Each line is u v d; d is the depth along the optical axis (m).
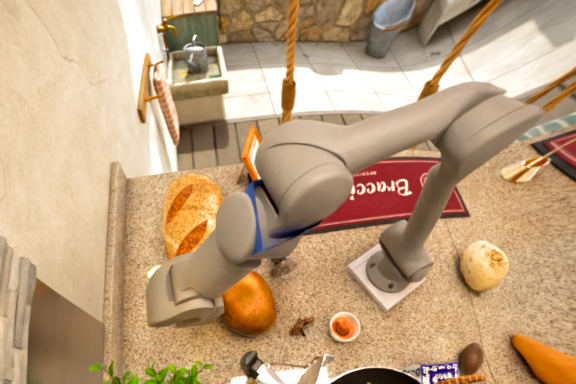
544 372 0.606
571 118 1.234
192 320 0.482
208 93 2.017
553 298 0.697
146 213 0.858
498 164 0.867
